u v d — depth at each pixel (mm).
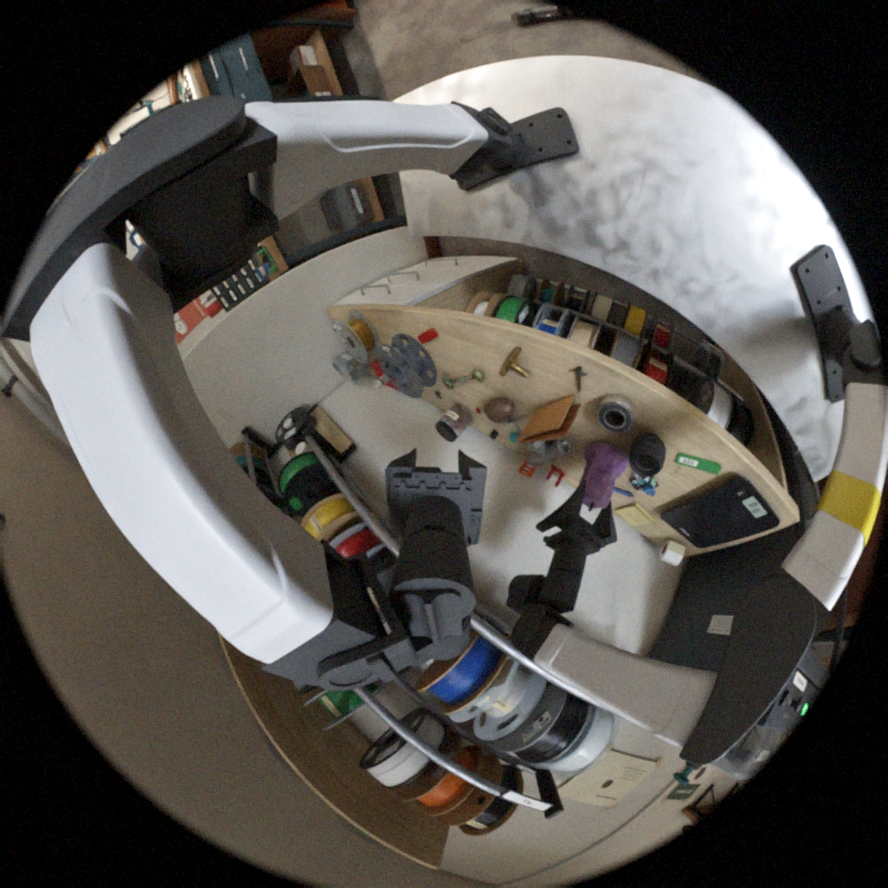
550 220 161
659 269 110
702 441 149
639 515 331
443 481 202
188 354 380
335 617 62
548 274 702
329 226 854
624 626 275
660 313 444
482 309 549
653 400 193
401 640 72
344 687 57
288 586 55
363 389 948
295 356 758
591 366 244
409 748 124
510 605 267
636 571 339
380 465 689
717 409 191
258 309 524
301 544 84
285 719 142
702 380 242
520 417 458
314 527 374
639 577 327
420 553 122
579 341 395
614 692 57
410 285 596
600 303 463
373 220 779
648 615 262
